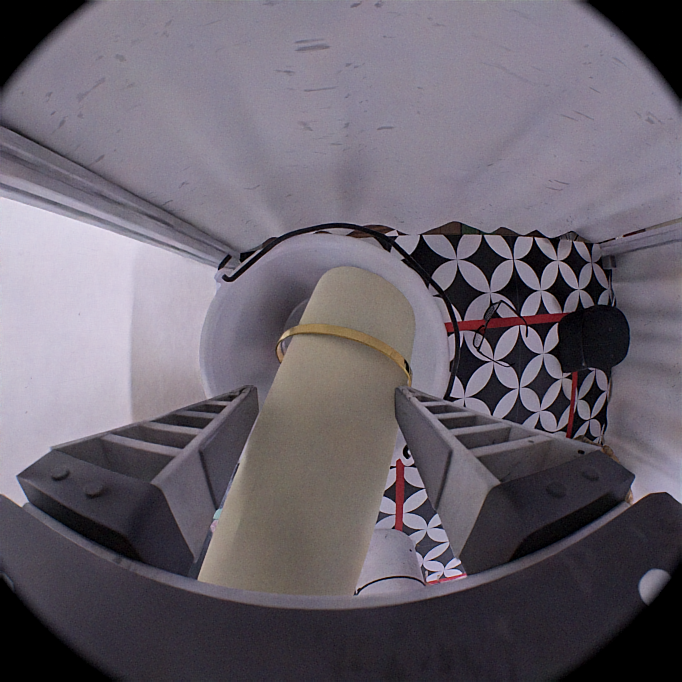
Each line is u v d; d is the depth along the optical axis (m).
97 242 0.381
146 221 0.261
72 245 0.318
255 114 0.185
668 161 0.110
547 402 0.571
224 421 0.067
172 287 0.686
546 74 0.098
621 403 0.507
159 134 0.171
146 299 0.577
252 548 0.058
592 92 0.101
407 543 0.394
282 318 0.529
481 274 0.562
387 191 0.393
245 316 0.367
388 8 0.083
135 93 0.110
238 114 0.176
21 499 0.176
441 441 0.057
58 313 0.311
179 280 0.717
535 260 0.551
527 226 0.496
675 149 0.087
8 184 0.076
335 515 0.070
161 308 0.647
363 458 0.084
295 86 0.150
